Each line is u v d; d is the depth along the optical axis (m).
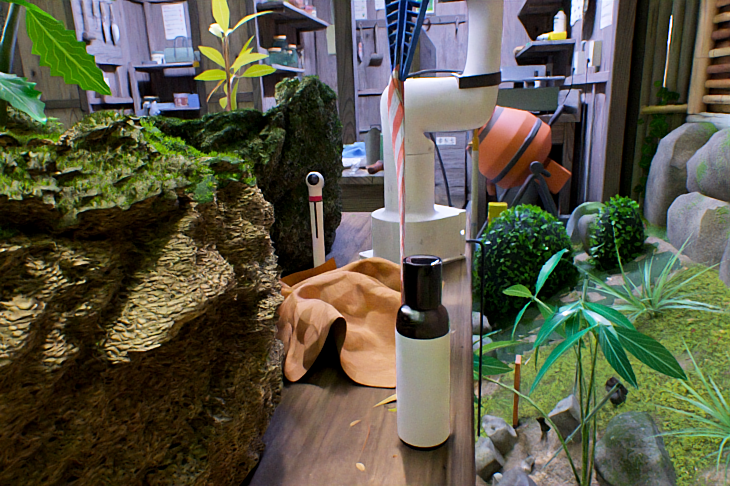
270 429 0.431
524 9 4.035
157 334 0.236
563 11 3.669
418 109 0.776
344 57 2.337
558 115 2.837
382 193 1.639
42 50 0.398
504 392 1.623
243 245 0.326
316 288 0.587
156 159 0.310
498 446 1.360
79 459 0.244
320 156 0.841
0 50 0.360
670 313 1.482
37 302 0.218
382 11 4.572
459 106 0.775
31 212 0.234
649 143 2.263
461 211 0.855
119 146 0.292
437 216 0.826
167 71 5.077
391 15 0.506
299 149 0.766
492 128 2.557
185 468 0.272
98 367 0.252
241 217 0.334
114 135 0.289
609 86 2.214
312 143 0.799
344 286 0.596
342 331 0.502
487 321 1.979
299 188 0.792
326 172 0.852
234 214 0.330
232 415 0.310
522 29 4.406
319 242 0.754
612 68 2.173
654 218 2.085
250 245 0.329
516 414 1.417
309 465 0.387
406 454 0.395
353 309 0.588
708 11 1.973
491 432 1.378
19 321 0.208
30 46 3.523
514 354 1.787
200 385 0.305
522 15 4.284
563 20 3.308
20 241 0.227
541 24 4.369
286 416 0.448
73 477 0.240
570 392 1.428
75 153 0.268
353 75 2.352
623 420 1.155
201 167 0.313
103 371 0.253
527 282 1.996
